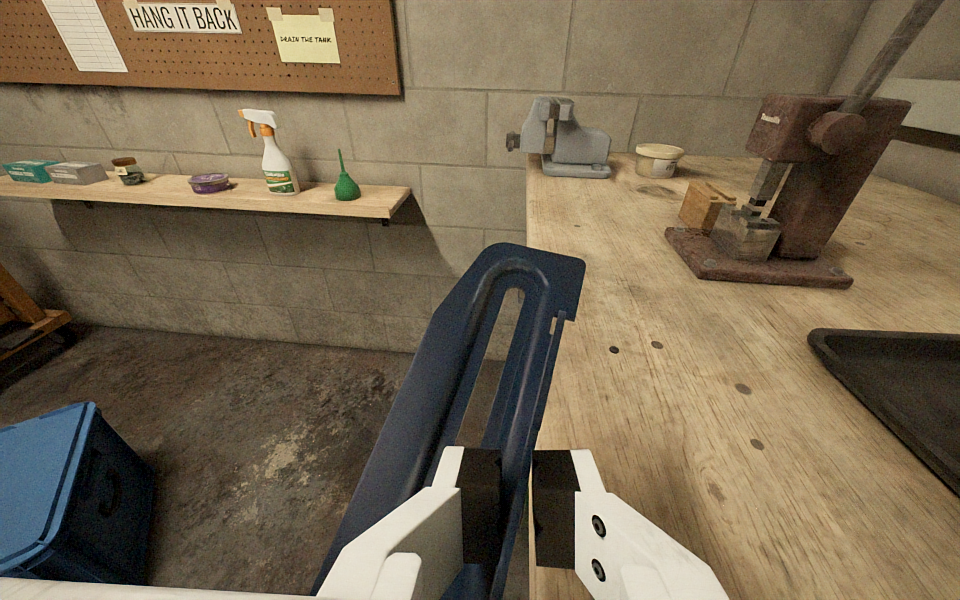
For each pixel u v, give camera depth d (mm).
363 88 934
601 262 390
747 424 219
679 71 864
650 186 628
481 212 1117
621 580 52
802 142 309
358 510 96
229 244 1281
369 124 1004
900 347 264
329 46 887
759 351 275
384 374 1395
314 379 1366
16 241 1374
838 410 230
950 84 580
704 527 170
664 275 369
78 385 1319
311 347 1514
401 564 54
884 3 736
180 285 1416
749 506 179
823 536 168
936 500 183
